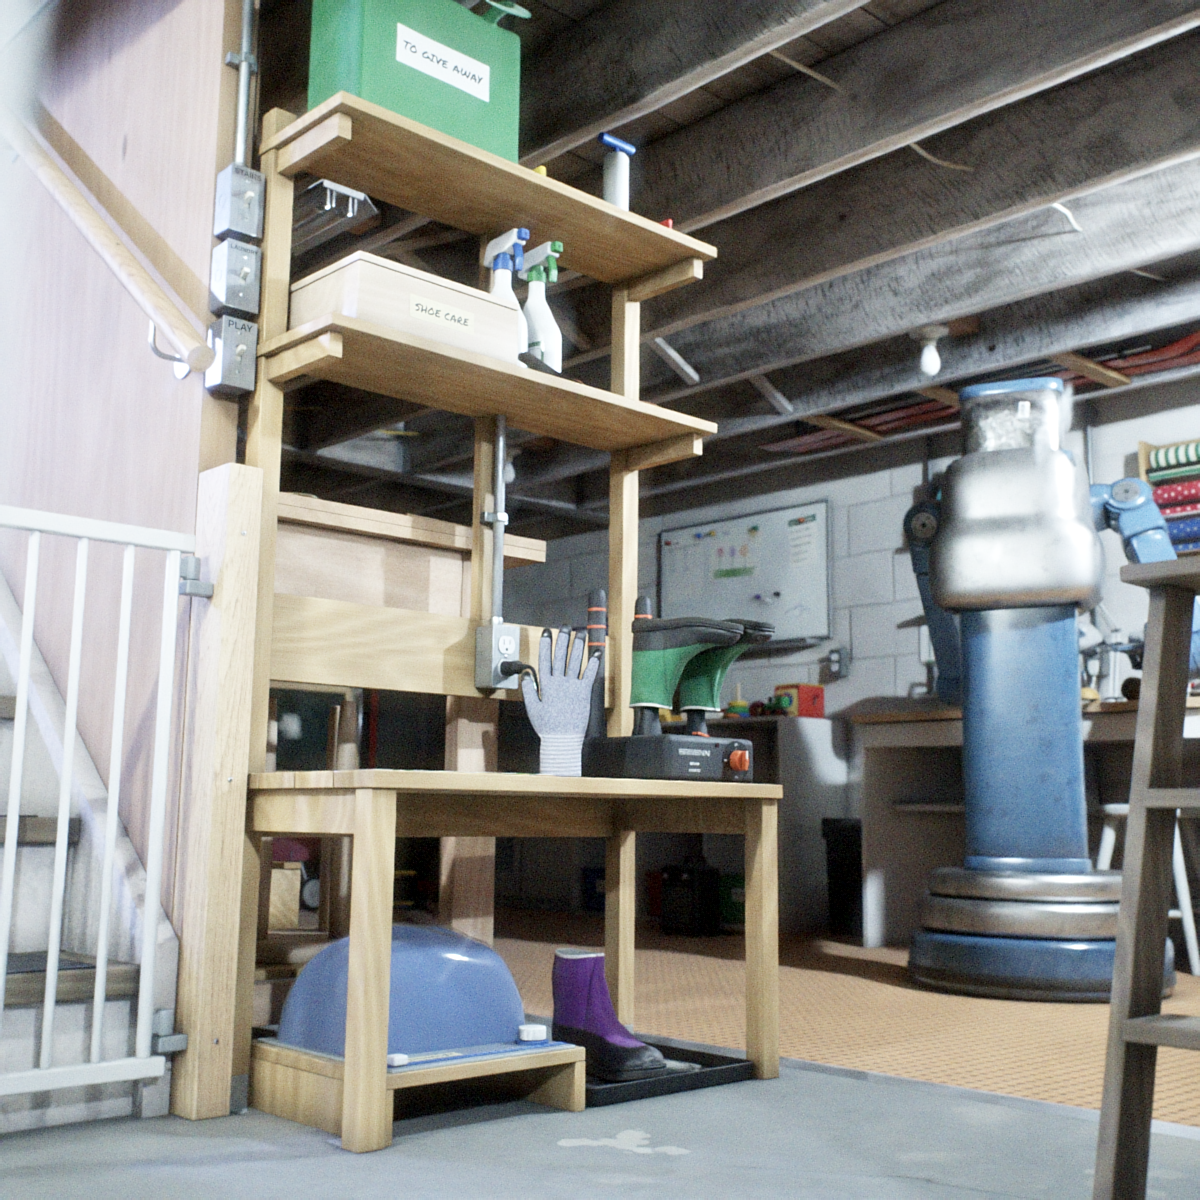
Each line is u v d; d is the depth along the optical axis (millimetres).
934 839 4749
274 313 2126
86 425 2398
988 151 3117
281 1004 2130
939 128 2707
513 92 2291
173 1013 1896
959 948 3264
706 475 5530
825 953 4240
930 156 3015
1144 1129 1349
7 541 2604
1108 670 4610
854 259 3360
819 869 5160
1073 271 3441
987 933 3250
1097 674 4597
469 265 3728
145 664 2128
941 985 3301
